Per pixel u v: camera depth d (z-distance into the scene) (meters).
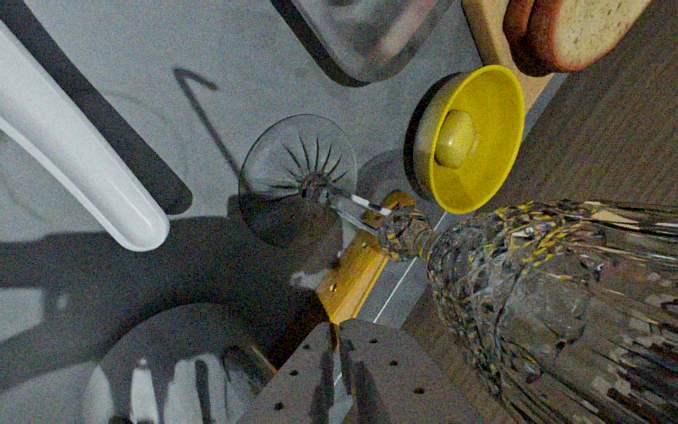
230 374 0.126
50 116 0.106
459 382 0.247
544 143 0.296
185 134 0.147
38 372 0.145
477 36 0.226
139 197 0.112
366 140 0.204
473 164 0.254
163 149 0.144
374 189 0.220
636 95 0.277
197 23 0.138
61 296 0.140
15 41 0.100
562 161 0.281
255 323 0.198
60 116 0.106
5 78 0.103
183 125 0.145
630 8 0.244
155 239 0.115
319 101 0.178
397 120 0.214
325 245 0.211
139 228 0.114
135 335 0.147
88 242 0.139
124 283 0.151
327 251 0.213
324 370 0.093
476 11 0.211
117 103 0.131
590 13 0.222
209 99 0.148
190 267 0.166
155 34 0.131
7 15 0.113
